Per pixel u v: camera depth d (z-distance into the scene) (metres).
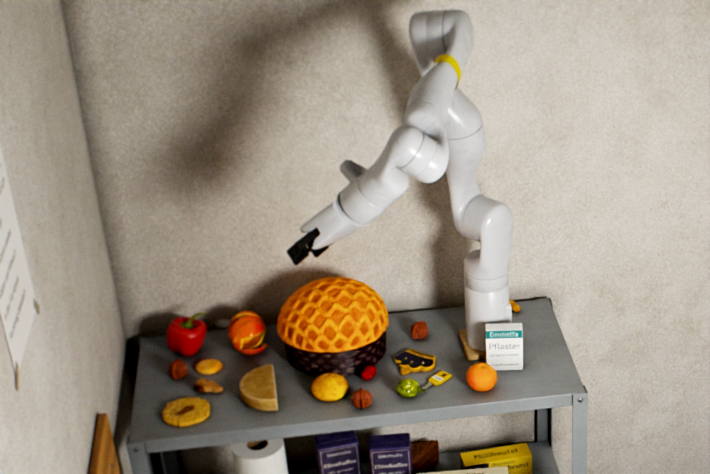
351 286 2.659
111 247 2.643
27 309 1.849
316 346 2.600
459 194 2.571
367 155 2.689
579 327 3.059
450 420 3.103
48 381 1.945
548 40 2.661
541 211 2.869
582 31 2.670
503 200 2.829
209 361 2.658
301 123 2.613
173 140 2.559
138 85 2.482
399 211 2.777
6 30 1.880
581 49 2.690
